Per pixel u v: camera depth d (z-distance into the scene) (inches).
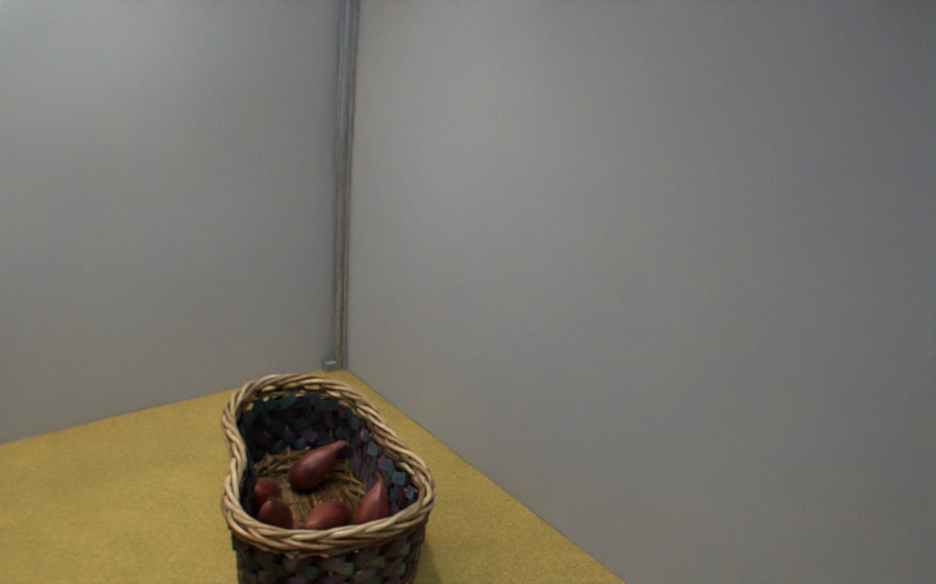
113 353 45.04
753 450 31.32
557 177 35.71
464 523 41.76
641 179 32.12
